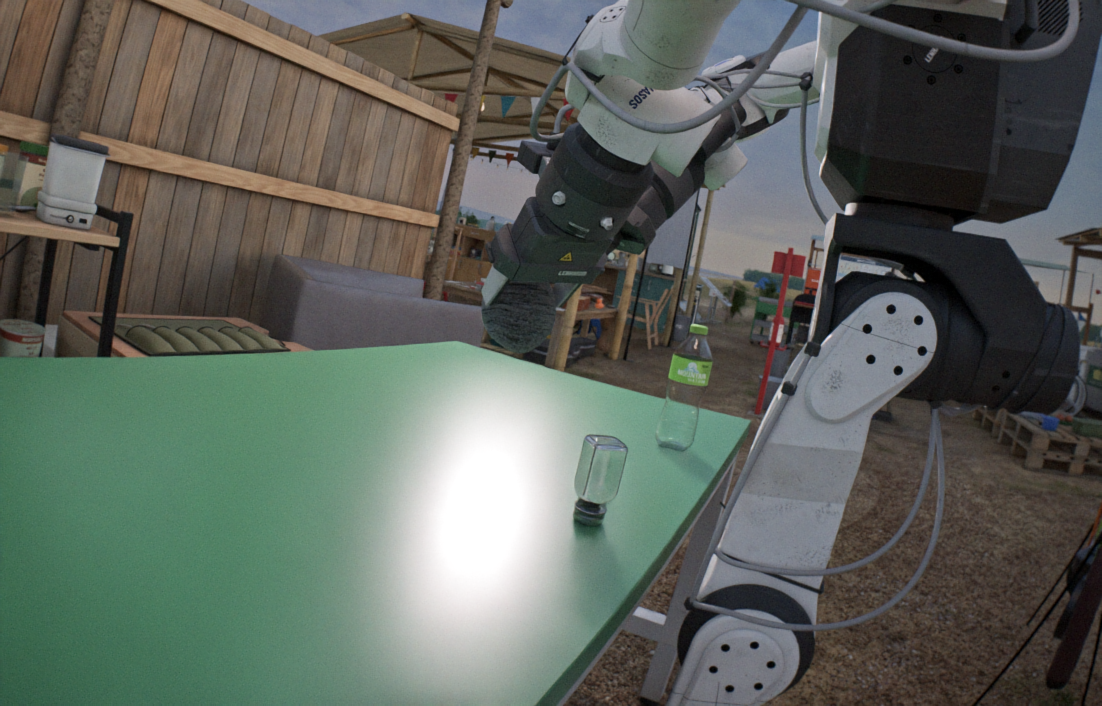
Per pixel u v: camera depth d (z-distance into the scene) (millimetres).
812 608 539
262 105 2676
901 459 3711
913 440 4315
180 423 668
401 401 990
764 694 503
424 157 3727
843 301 593
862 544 2248
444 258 3851
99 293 2102
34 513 390
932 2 524
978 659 1311
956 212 605
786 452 561
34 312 1787
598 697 1210
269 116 2718
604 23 477
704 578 623
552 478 775
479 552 541
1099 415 6254
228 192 2579
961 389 535
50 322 1935
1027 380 497
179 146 2345
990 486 3142
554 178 576
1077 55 482
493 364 1434
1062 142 481
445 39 6847
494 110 9519
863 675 1304
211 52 2411
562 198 570
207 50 2393
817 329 595
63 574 335
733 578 577
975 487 3119
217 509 502
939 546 2226
